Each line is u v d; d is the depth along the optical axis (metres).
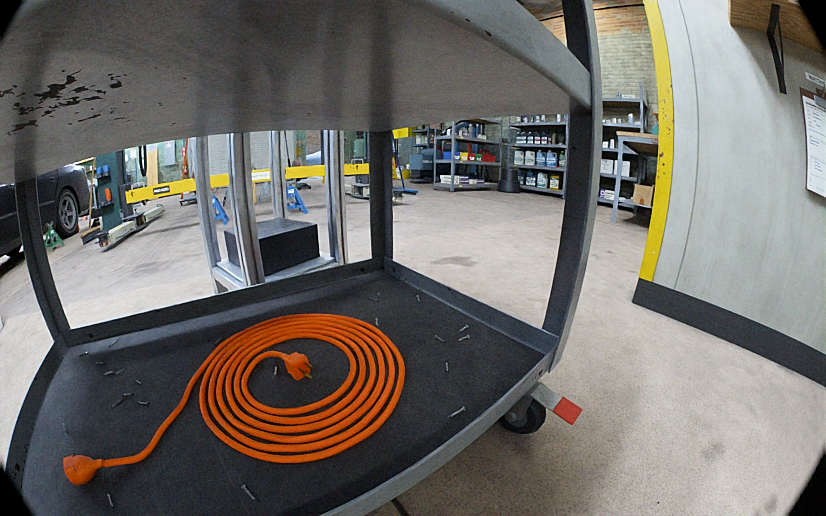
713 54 0.327
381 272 0.722
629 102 2.799
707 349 0.457
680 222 0.598
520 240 1.545
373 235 0.706
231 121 0.325
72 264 0.982
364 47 0.147
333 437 0.250
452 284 0.974
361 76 0.209
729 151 0.400
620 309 0.744
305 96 0.259
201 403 0.258
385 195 0.681
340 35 0.127
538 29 0.153
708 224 0.512
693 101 0.459
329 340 0.428
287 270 0.690
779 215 0.274
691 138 0.505
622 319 0.687
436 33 0.128
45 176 1.185
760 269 0.353
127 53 0.068
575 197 0.323
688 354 0.467
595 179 0.279
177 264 1.102
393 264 0.702
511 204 3.023
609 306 0.770
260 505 0.160
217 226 1.942
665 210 0.635
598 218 2.415
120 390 0.227
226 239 0.711
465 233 1.683
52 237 1.271
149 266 1.055
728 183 0.428
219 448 0.209
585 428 0.363
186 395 0.263
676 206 0.602
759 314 0.350
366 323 0.478
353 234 1.643
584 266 0.321
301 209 2.599
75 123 0.105
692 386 0.365
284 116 0.354
